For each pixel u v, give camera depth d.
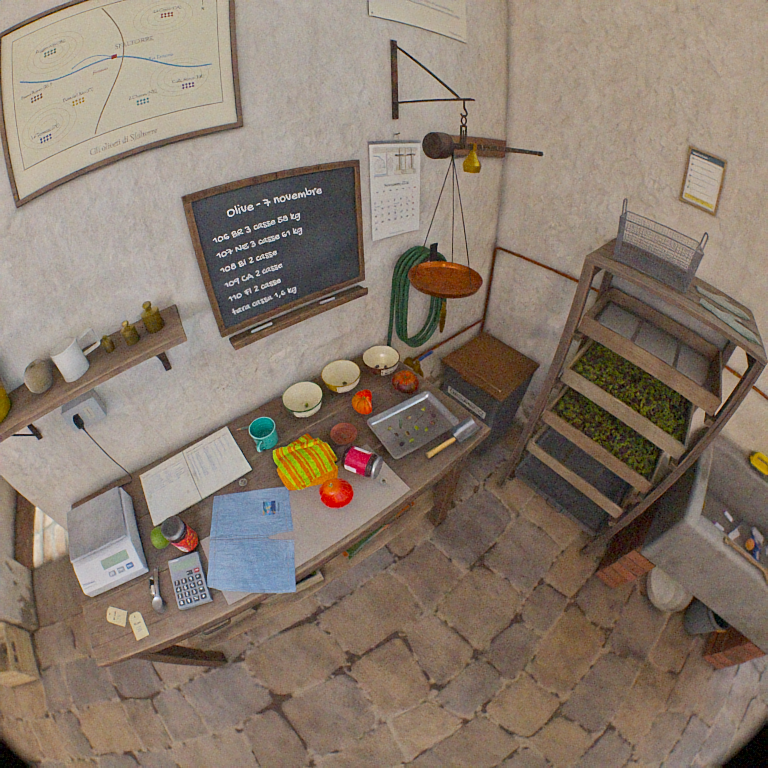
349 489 0.832
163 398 0.897
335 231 1.015
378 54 0.744
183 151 0.608
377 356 1.344
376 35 0.697
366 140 0.909
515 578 1.271
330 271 1.085
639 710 0.494
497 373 1.621
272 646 1.043
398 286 1.260
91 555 0.572
